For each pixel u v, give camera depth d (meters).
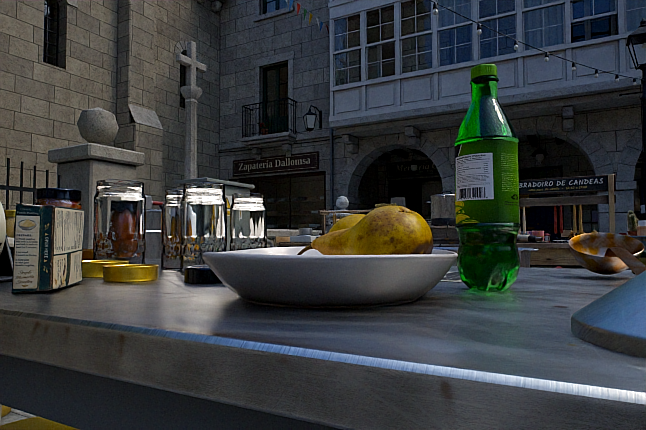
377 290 0.334
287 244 4.904
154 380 0.263
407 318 0.300
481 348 0.218
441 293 0.435
